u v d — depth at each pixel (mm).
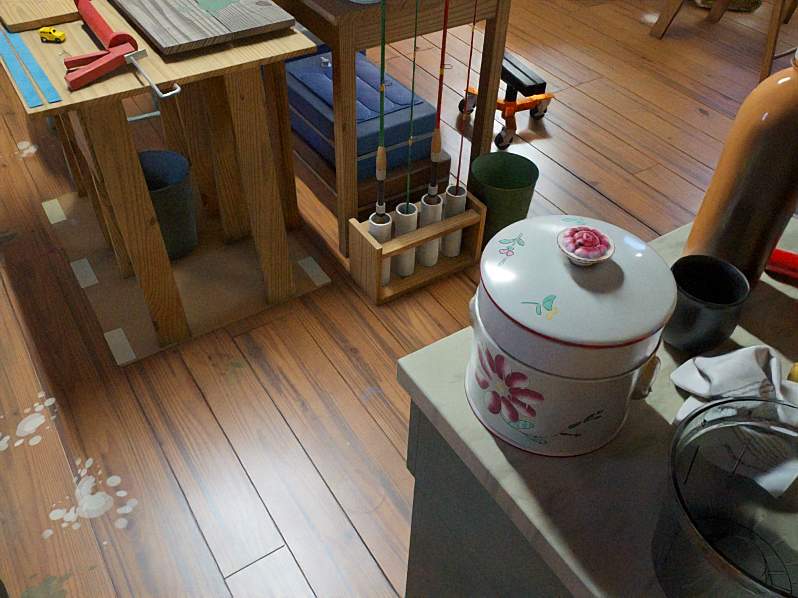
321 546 1466
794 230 808
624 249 536
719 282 661
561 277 507
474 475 619
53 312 1935
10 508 1509
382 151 1732
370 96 2189
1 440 1632
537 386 523
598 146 2640
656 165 2556
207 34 1495
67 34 1557
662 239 789
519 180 2140
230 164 1948
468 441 586
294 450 1634
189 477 1575
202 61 1480
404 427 1689
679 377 625
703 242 690
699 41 3351
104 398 1727
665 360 658
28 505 1515
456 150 2593
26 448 1618
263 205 1807
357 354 1854
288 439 1656
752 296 725
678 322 632
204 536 1475
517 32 3370
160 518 1501
